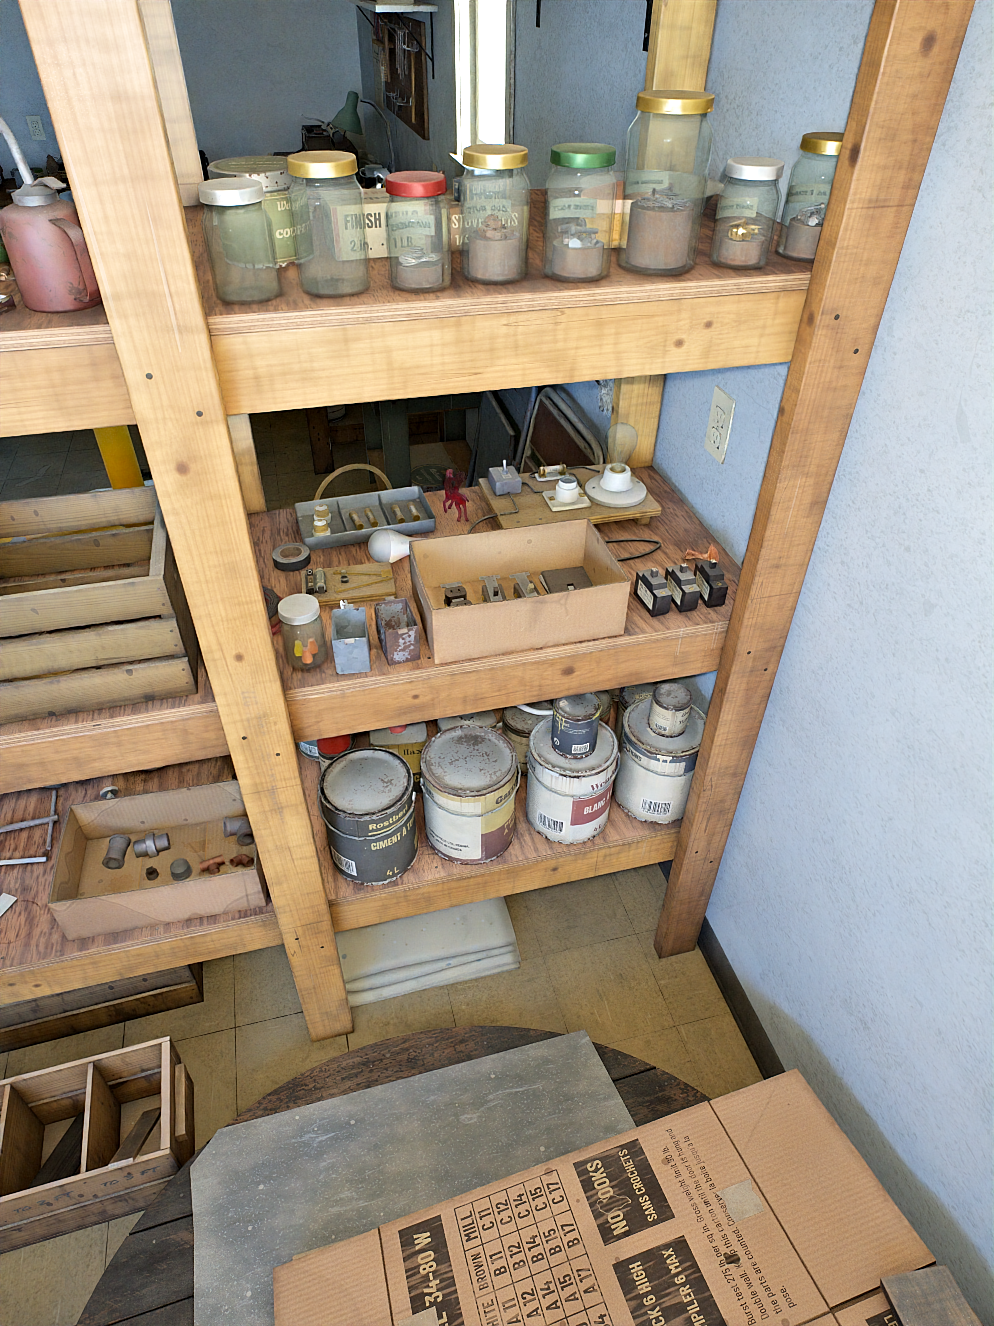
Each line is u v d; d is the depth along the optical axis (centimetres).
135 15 67.6
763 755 151.7
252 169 95.1
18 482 362.6
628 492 154.6
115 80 69.9
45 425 89.2
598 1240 122.0
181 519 95.7
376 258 103.5
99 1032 177.9
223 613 104.9
